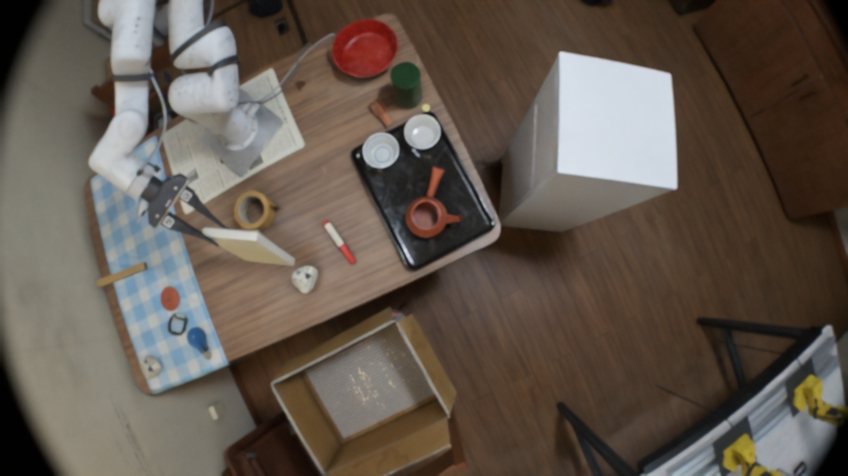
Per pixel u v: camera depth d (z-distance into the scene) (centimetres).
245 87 114.8
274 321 106.9
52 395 71.6
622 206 114.0
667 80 90.5
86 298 100.3
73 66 123.4
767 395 91.0
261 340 106.3
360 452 110.7
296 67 115.2
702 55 192.9
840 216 171.7
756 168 185.2
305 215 110.3
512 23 194.1
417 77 101.0
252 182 111.5
